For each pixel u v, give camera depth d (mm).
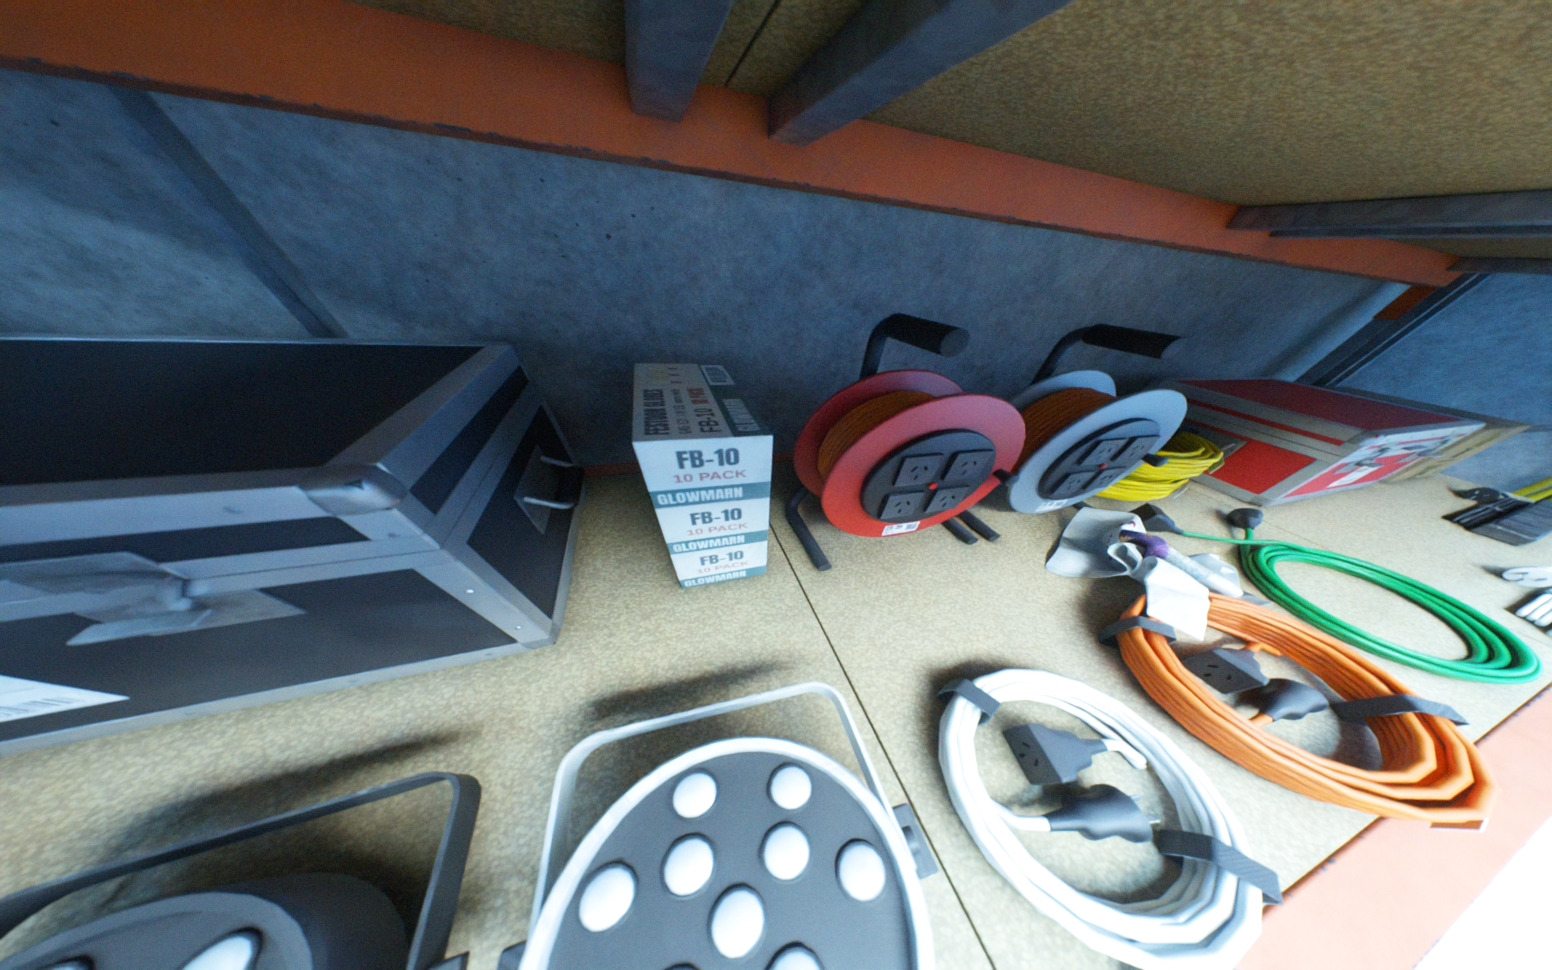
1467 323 1131
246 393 244
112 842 218
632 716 299
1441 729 300
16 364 253
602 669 330
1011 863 221
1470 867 260
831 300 596
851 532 451
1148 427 441
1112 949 194
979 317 701
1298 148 328
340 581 213
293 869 215
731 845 186
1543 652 438
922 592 440
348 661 274
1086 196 474
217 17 235
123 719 252
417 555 212
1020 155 415
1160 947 201
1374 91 233
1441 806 264
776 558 469
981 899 227
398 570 219
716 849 184
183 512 158
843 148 370
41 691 213
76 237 349
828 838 191
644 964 153
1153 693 337
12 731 233
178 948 147
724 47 253
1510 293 1066
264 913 152
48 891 175
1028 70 246
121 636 174
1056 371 879
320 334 456
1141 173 438
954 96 292
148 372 260
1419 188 400
